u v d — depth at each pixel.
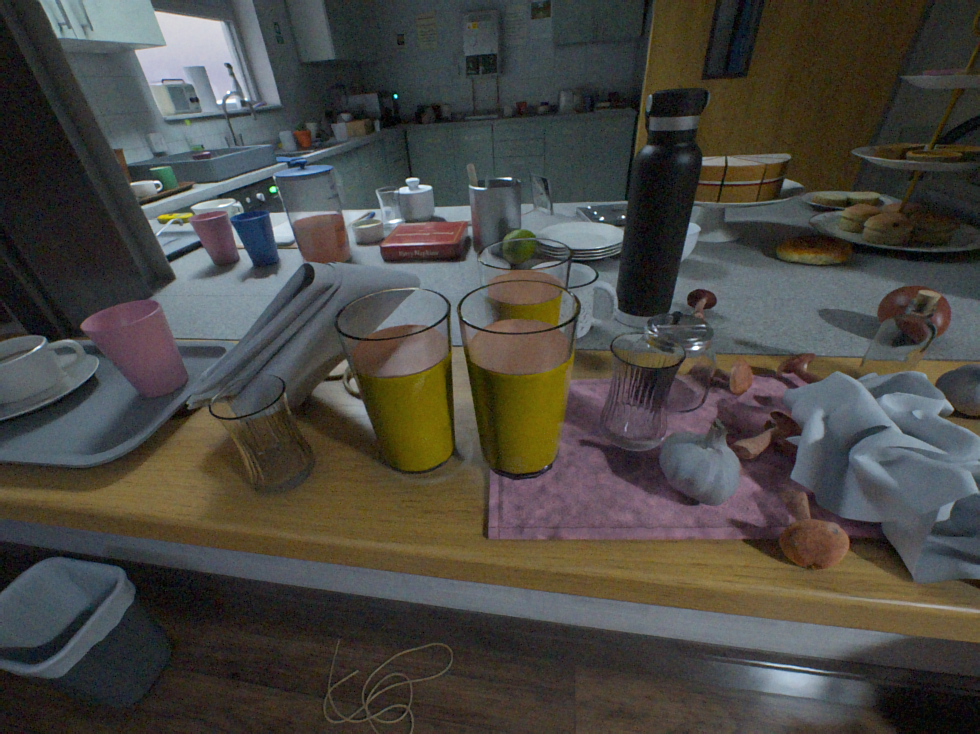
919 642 0.772
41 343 0.514
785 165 0.701
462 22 3.864
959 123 1.850
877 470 0.278
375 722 0.953
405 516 0.338
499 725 0.933
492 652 1.055
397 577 0.954
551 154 4.051
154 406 0.481
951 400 0.382
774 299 0.598
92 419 0.469
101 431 0.450
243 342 0.348
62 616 1.036
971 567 0.252
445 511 0.339
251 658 1.081
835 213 0.856
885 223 0.706
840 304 0.573
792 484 0.330
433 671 1.030
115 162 0.727
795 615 0.279
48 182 0.610
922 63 1.727
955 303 0.554
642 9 3.530
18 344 0.512
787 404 0.381
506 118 3.961
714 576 0.280
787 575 0.277
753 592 0.273
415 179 1.047
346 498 0.357
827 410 0.326
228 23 2.923
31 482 0.399
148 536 0.373
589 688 0.978
